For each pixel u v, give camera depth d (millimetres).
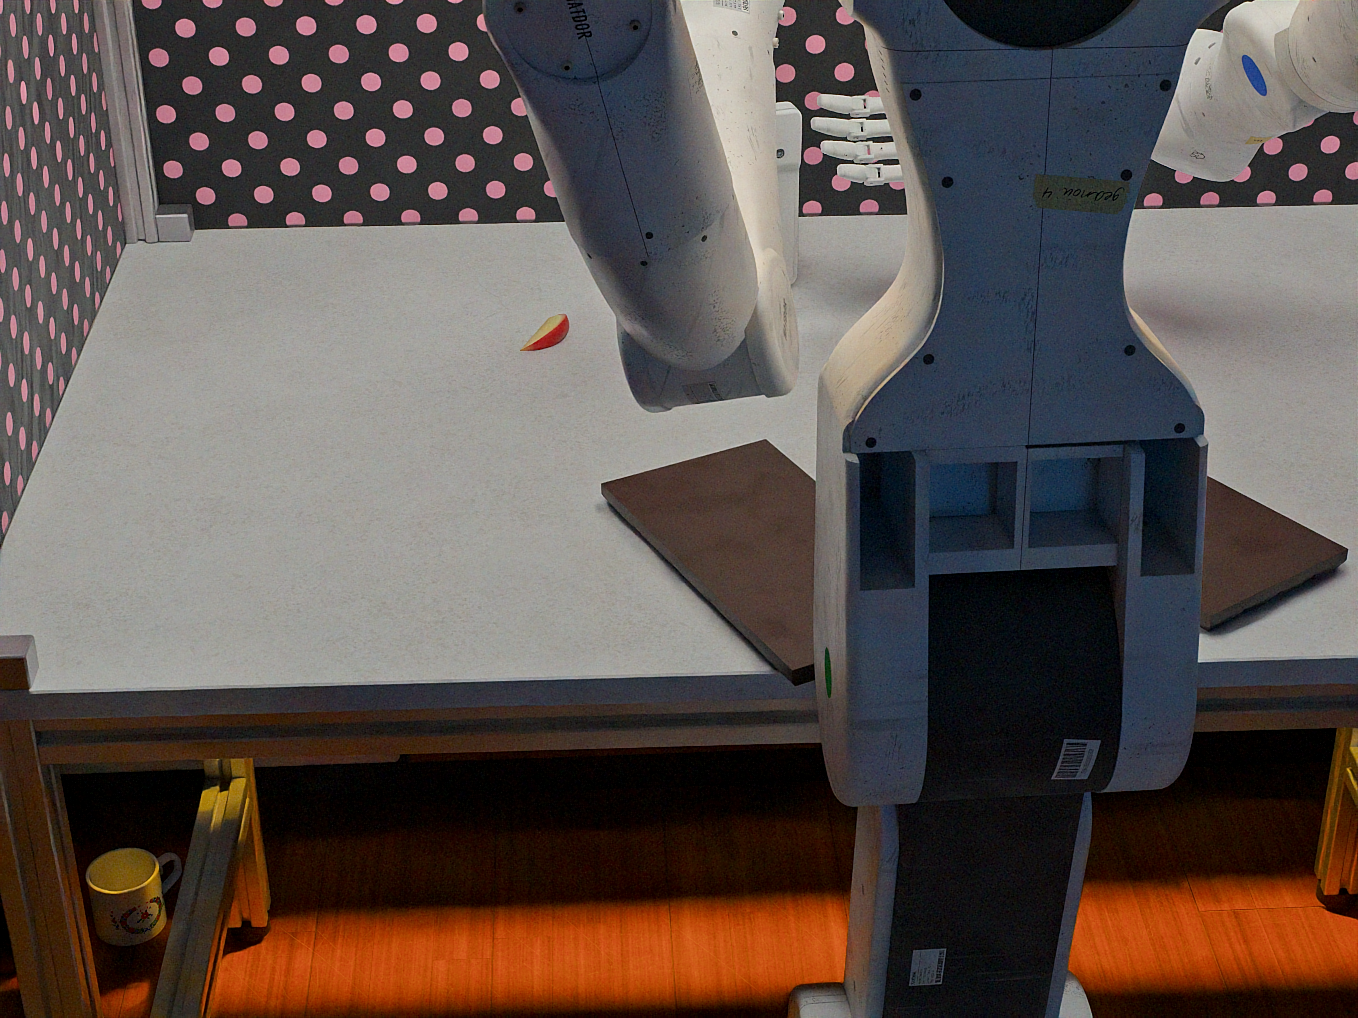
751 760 2758
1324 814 2552
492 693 1547
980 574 1317
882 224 2173
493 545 1687
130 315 2019
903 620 1276
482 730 1578
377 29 2084
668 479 1730
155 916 2539
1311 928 2546
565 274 2084
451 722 1582
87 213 1997
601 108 1196
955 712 1296
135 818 2729
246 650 1573
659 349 1327
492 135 2139
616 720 1586
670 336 1308
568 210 1253
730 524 1674
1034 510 1333
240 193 2159
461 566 1662
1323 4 1336
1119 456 1271
